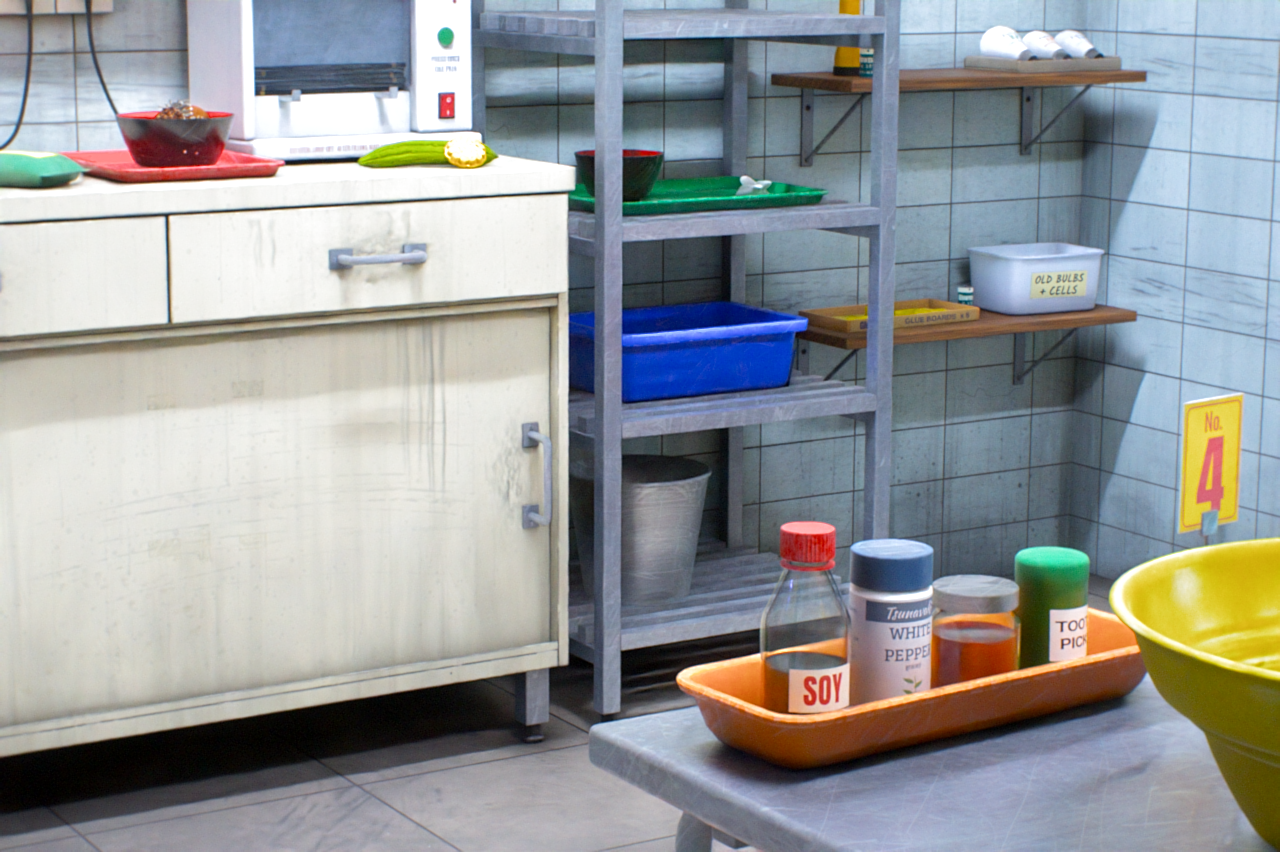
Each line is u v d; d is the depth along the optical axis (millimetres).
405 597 3714
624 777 1531
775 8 4411
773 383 4120
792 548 1484
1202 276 4577
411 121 3831
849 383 4619
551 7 4188
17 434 3378
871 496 4117
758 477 4549
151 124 3472
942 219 4668
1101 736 1544
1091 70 4548
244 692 3582
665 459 4210
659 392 4009
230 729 3933
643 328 4225
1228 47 4472
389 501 3676
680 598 4102
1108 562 4857
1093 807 1420
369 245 3552
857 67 4333
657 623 4005
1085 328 4850
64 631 3455
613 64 3737
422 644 3740
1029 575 1602
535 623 3834
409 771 3742
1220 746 1306
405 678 3711
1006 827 1387
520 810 3580
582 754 3822
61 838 3462
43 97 3780
